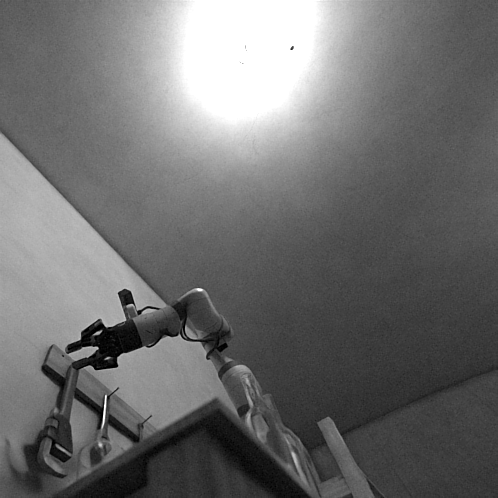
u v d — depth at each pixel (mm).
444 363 2418
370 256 2049
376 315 2236
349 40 1583
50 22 1533
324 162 1805
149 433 1213
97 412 1095
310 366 2420
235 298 2164
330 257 2047
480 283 2142
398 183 1862
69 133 1724
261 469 492
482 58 1650
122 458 491
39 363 1019
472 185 1881
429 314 2238
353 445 2636
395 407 2605
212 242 1992
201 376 1946
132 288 1888
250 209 1909
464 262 2078
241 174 1824
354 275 2104
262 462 485
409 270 2094
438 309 2221
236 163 1799
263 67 1614
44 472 832
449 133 1765
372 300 2185
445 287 2151
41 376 996
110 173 1811
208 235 1972
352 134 1749
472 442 2267
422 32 1592
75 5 1509
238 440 465
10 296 1087
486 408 2337
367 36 1582
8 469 768
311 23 1552
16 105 1668
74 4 1508
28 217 1452
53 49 1573
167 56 1588
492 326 2283
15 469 780
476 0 1573
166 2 1508
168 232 1960
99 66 1602
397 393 2542
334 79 1643
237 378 1071
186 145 1756
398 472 2367
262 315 2224
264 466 489
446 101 1706
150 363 1556
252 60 1588
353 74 1637
